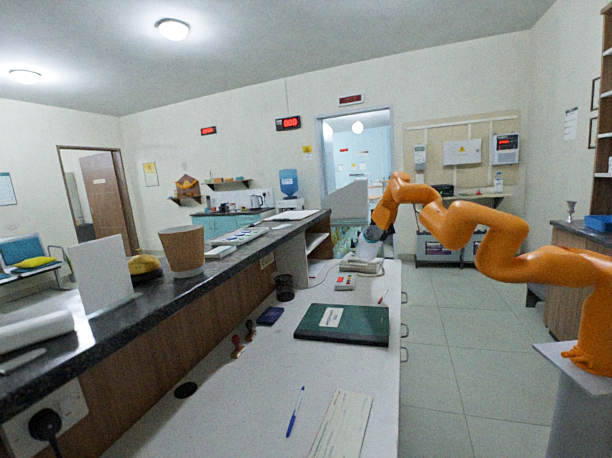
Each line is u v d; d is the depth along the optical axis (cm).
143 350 63.4
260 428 57.1
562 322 166.6
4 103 339.2
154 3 198.4
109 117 478.2
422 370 170.9
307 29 259.1
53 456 44.7
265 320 99.9
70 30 217.0
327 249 170.1
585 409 70.3
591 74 194.0
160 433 57.2
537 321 208.5
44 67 273.0
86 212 583.4
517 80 299.0
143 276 61.8
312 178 401.3
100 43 243.3
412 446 122.8
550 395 140.5
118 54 267.9
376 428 54.9
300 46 293.1
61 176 405.6
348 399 62.1
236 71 344.9
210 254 77.1
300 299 118.3
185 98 431.2
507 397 143.2
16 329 35.9
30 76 277.5
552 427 81.0
